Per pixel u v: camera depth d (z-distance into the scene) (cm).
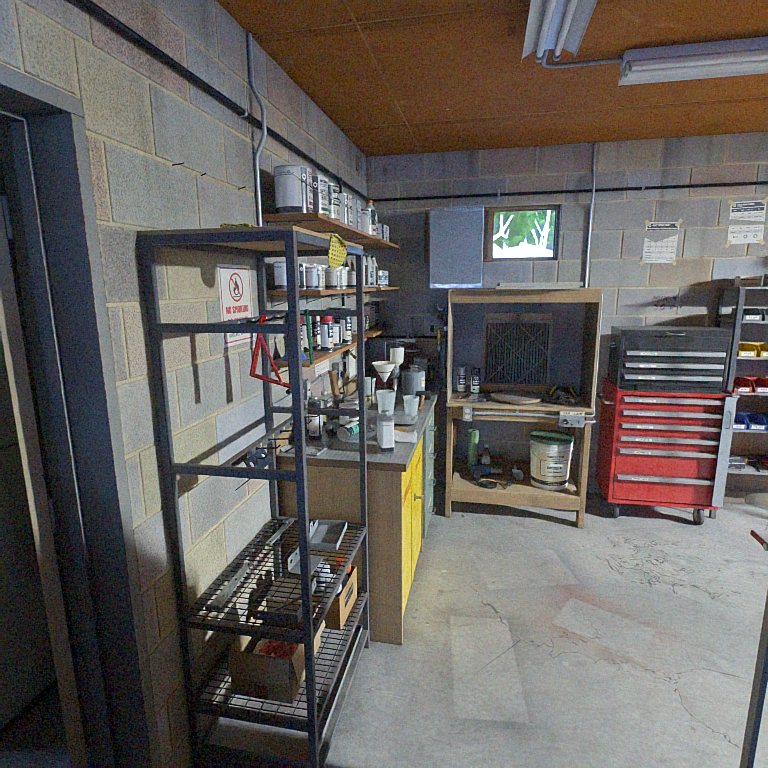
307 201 207.7
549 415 327.4
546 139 339.6
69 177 115.3
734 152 333.5
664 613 252.9
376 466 217.2
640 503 341.2
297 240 129.6
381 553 225.1
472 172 368.6
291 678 162.5
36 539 135.5
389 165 379.5
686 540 323.7
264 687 165.0
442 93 255.3
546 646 230.8
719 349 320.1
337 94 255.2
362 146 352.2
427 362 385.7
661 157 342.5
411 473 256.6
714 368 319.8
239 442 195.7
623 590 272.0
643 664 219.4
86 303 120.9
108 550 134.6
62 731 189.3
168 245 144.0
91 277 119.3
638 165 346.2
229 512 190.4
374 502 220.8
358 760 176.6
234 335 189.0
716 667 217.3
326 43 201.0
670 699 200.9
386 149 360.7
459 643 233.3
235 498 193.9
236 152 186.7
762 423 340.5
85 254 118.3
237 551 196.6
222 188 177.7
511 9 177.6
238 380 193.3
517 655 225.5
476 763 175.0
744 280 332.8
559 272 370.1
